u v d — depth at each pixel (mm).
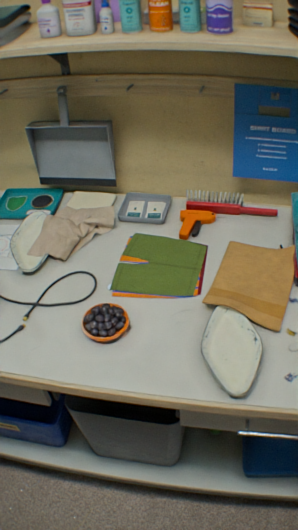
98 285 1385
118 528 1737
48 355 1228
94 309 1224
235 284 1345
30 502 1824
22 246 1506
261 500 1775
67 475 1908
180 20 1067
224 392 1122
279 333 1226
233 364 1162
